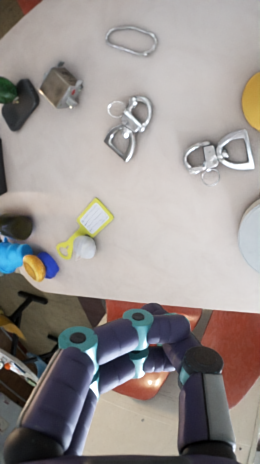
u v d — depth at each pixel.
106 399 0.904
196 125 0.257
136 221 0.391
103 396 0.916
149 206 0.363
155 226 0.385
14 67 0.245
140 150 0.304
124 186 0.352
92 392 0.084
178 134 0.272
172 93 0.237
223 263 0.386
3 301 3.041
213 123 0.248
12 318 2.168
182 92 0.232
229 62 0.191
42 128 0.319
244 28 0.156
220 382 0.084
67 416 0.054
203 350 0.097
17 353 4.117
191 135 0.268
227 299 0.436
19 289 2.501
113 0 0.158
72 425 0.055
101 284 0.545
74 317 2.377
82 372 0.069
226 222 0.335
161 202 0.351
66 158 0.348
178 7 0.155
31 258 0.498
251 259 0.328
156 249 0.417
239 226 0.309
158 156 0.302
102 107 0.273
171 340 0.102
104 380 0.091
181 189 0.325
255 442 0.715
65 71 0.236
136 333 0.093
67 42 0.209
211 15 0.155
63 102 0.260
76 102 0.275
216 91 0.220
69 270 0.556
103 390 0.091
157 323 0.099
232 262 0.378
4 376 3.809
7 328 2.251
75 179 0.372
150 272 0.461
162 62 0.211
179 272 0.434
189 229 0.366
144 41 0.196
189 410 0.072
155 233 0.394
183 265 0.420
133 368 0.102
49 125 0.312
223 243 0.361
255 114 0.214
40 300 2.331
